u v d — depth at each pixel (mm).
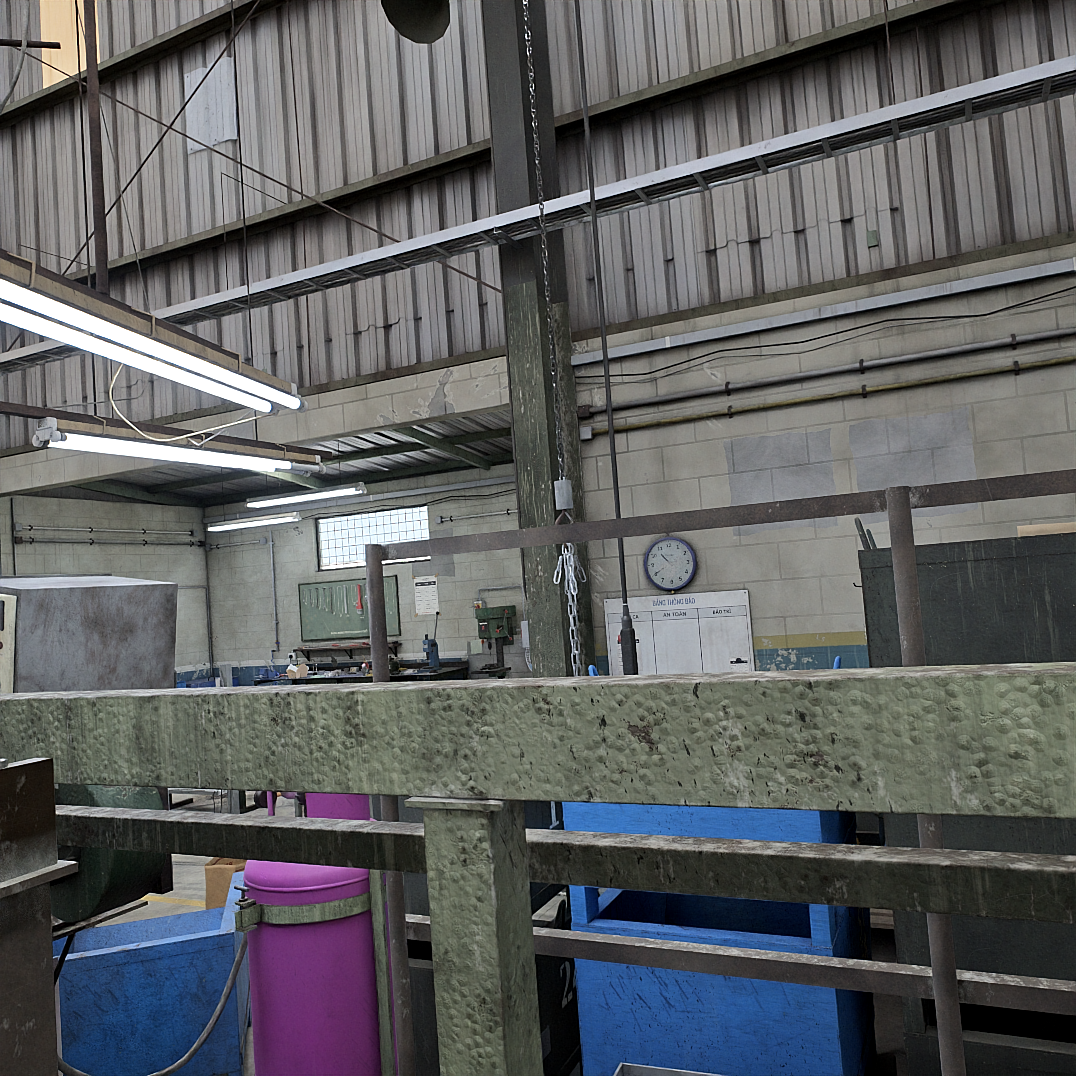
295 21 6462
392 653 10011
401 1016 1749
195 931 3712
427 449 9034
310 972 2018
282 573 10702
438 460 9804
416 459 9779
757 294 5039
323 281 5438
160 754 959
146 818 1066
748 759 692
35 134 7710
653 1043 2303
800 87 4927
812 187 4893
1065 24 4391
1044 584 1956
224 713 921
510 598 9392
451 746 806
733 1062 2215
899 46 4714
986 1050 1985
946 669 662
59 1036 2196
